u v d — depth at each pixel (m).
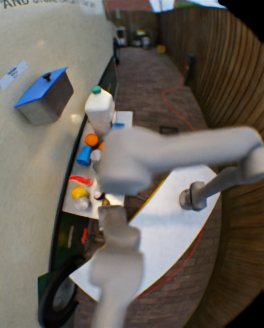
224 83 0.711
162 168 0.125
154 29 2.342
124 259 0.123
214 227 0.852
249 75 0.285
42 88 0.263
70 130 0.655
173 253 0.410
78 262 0.974
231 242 0.573
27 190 0.383
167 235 0.453
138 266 0.110
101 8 0.566
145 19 1.986
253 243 0.294
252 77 0.262
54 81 0.270
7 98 0.244
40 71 0.336
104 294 0.092
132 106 1.658
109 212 0.319
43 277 0.391
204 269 0.681
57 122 0.528
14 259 0.266
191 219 0.455
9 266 0.231
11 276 0.219
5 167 0.286
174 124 1.413
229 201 0.796
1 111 0.238
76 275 0.432
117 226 0.217
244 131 0.073
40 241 0.431
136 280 0.098
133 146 0.128
